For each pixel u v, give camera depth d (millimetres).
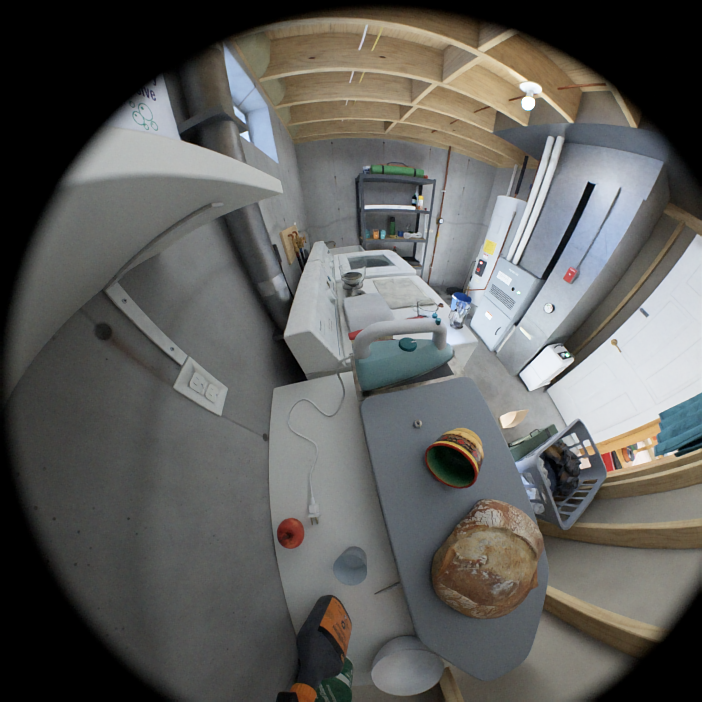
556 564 276
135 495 60
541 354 1233
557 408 1368
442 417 326
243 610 97
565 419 1250
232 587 112
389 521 226
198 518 131
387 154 944
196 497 144
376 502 329
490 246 1396
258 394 405
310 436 413
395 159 1002
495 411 1389
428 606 139
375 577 234
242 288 355
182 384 167
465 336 605
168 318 142
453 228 1848
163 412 129
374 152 911
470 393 356
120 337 68
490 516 175
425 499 244
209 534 134
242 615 89
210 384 230
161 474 103
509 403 1430
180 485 126
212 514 158
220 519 168
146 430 99
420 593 154
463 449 201
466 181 1223
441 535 208
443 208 1580
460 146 790
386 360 333
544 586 115
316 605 168
